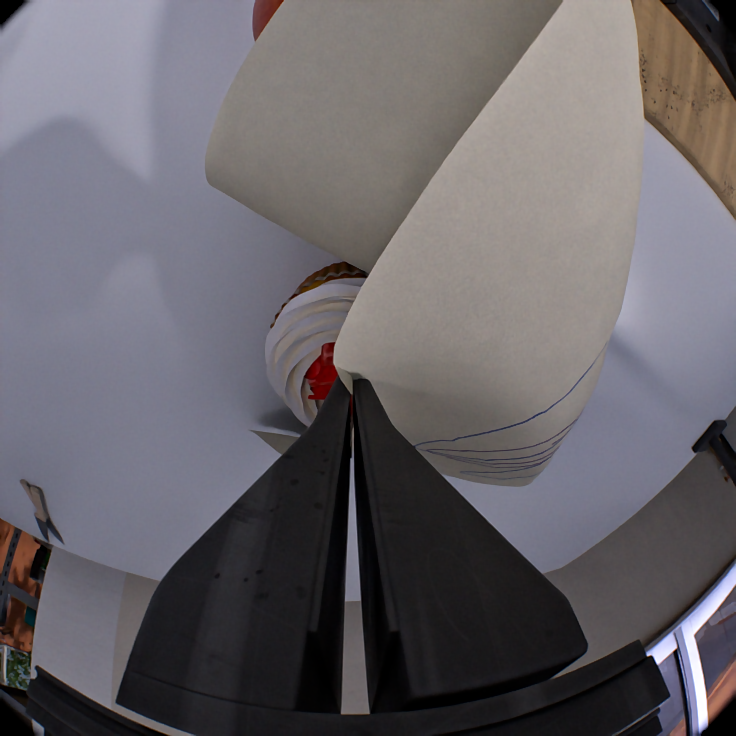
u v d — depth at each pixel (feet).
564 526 1.276
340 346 0.230
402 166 0.218
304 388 0.394
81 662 0.922
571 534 1.400
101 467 0.713
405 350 0.238
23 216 0.308
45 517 0.913
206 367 0.542
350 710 1.277
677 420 0.865
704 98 0.216
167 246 0.405
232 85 0.181
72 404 0.565
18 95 0.172
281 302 0.483
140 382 0.547
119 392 0.557
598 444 0.840
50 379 0.516
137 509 0.859
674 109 0.252
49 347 0.469
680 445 1.017
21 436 0.624
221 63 0.264
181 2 0.187
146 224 0.379
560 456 0.841
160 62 0.241
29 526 1.122
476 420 0.296
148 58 0.232
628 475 1.057
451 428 0.334
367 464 0.181
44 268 0.375
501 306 0.185
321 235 0.295
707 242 0.440
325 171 0.231
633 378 0.674
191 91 0.280
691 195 0.379
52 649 0.858
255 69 0.172
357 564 1.200
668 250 0.458
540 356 0.211
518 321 0.192
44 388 0.529
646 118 0.298
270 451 0.693
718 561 2.142
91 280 0.411
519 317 0.190
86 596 1.334
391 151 0.211
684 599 1.826
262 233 0.415
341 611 0.199
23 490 0.835
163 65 0.245
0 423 0.586
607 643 1.632
